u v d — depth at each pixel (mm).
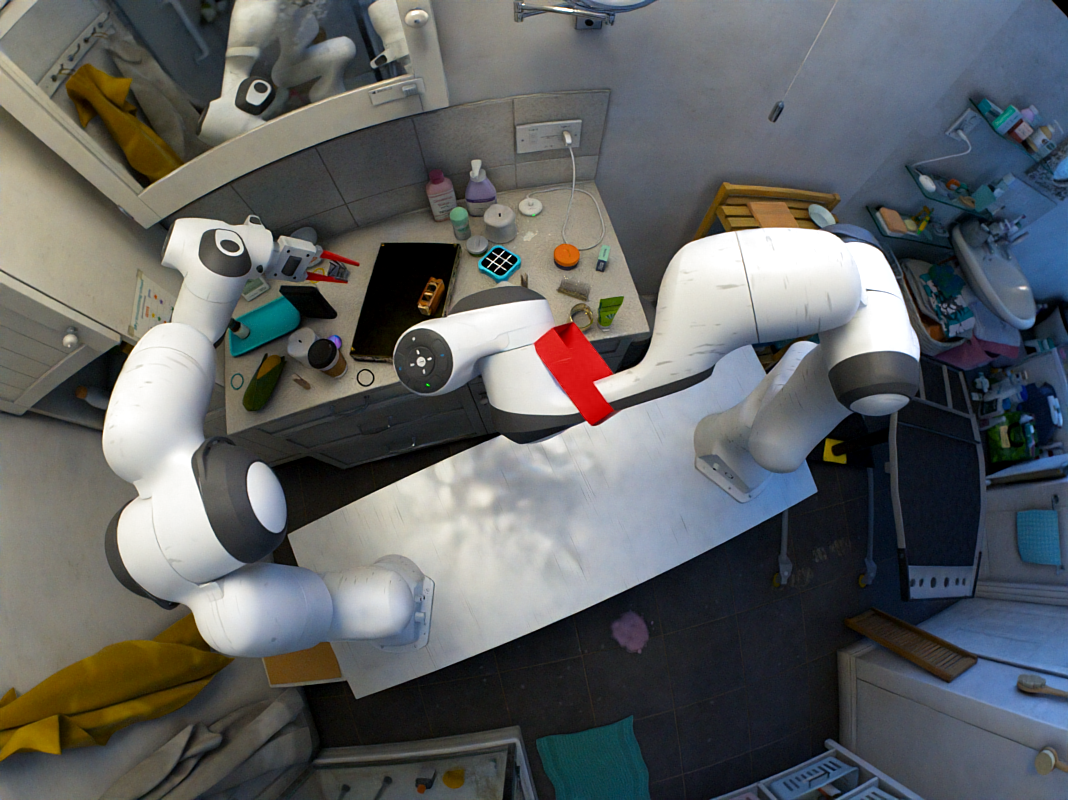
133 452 289
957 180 746
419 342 430
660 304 379
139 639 912
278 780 1324
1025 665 813
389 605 618
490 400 505
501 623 990
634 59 563
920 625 1698
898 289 316
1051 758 465
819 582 1731
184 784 764
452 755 1569
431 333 426
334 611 609
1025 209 720
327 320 939
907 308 1314
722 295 331
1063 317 1375
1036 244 932
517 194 953
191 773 839
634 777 1686
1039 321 1806
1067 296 1378
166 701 836
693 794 1685
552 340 445
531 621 990
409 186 858
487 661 1731
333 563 1001
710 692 1712
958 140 556
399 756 1588
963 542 1015
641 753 1701
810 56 476
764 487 991
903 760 1207
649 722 1709
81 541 768
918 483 1028
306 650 1289
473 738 1667
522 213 946
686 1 400
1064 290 1303
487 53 527
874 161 789
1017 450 1534
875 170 829
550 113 704
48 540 654
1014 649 1024
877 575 1728
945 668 1105
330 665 1286
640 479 1004
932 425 1038
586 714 1714
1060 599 1025
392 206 912
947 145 606
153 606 1004
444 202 880
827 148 781
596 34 499
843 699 1658
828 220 989
